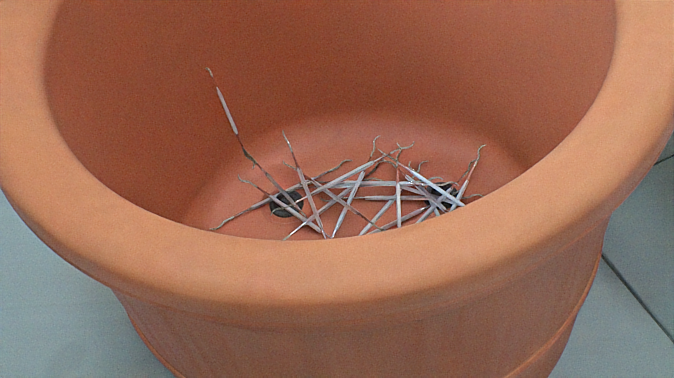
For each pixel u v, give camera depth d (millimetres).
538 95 1092
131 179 1067
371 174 1202
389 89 1209
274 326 771
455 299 768
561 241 777
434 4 1129
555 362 1069
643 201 1191
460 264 751
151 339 977
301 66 1189
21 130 854
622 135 797
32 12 936
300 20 1157
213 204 1191
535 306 896
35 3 942
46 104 888
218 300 761
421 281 749
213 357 900
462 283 758
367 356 856
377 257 756
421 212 1161
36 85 894
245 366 892
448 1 1120
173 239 781
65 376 1133
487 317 859
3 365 1147
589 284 1014
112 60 1038
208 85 1149
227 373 919
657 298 1121
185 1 1091
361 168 1177
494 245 756
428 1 1130
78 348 1151
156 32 1080
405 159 1209
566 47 1024
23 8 936
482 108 1170
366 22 1162
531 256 769
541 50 1064
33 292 1197
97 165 991
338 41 1177
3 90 881
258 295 754
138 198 1076
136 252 778
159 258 773
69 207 806
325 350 846
